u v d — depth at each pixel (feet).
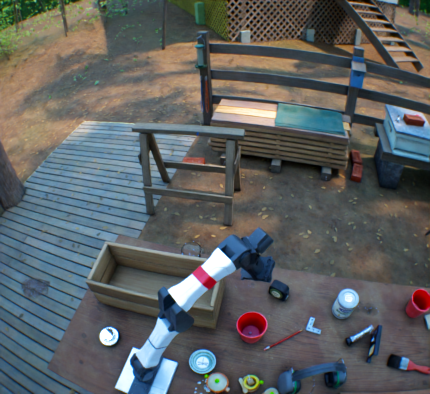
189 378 3.230
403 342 3.233
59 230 8.461
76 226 8.558
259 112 9.783
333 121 9.262
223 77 10.925
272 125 9.162
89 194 9.591
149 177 8.201
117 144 11.622
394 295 3.782
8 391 4.779
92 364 3.325
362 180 9.398
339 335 3.483
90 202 9.331
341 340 3.427
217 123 9.608
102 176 10.186
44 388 5.029
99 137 12.094
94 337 3.614
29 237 8.279
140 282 4.141
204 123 12.162
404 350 3.145
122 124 12.713
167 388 3.097
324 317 3.701
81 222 8.668
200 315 3.445
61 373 3.184
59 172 10.550
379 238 7.653
